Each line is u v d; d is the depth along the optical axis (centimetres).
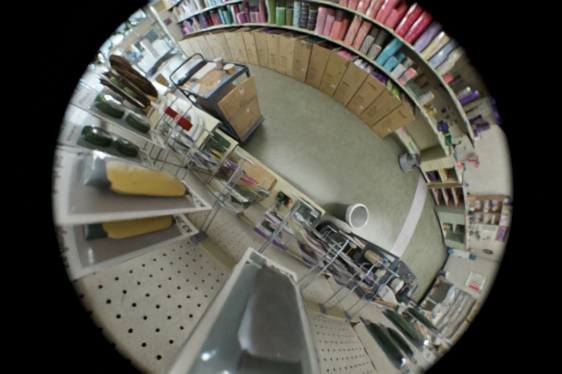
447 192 100.8
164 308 5.6
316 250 24.3
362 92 99.8
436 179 111.0
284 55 104.8
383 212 139.0
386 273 50.4
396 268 47.9
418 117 87.0
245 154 126.2
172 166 42.1
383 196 139.8
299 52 90.0
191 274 14.4
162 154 40.6
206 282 15.4
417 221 137.9
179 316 6.2
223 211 50.1
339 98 135.8
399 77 58.9
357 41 49.8
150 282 6.9
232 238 36.9
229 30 74.1
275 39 79.9
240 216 51.5
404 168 134.3
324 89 137.2
